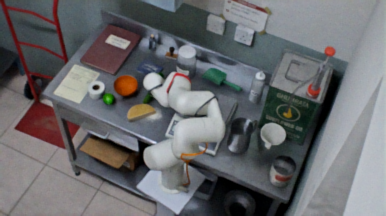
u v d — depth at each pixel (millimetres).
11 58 3349
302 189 1811
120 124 2265
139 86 2409
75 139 3223
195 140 1566
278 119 2169
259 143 2245
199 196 2734
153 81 1887
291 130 2192
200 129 1558
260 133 2279
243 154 2204
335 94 2186
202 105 1626
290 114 2108
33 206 2918
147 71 2448
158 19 2498
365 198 600
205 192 2745
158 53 2550
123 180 2840
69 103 2321
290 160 2085
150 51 2555
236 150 2185
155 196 2034
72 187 3010
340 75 2233
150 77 1892
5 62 3322
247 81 2468
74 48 3050
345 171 1158
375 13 1707
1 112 3320
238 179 2128
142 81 2429
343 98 1620
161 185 2056
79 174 3055
